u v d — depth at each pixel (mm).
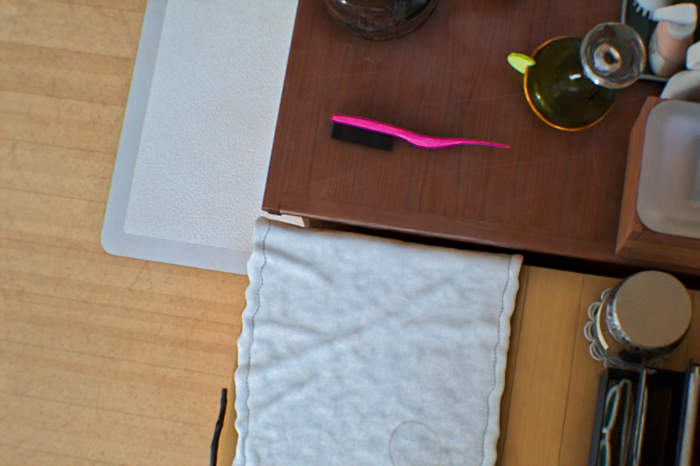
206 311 2777
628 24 1888
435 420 1842
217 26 2874
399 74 1895
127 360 2767
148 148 2833
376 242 1886
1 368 2776
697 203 1672
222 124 2835
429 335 1862
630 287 1682
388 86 1892
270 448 1846
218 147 2827
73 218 2825
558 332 1861
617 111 1871
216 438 1928
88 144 2852
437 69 1893
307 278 1884
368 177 1871
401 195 1864
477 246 1953
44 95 2876
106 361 2769
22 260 2815
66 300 2795
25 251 2818
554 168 1861
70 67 2885
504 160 1866
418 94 1888
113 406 2752
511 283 1865
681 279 1951
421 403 1847
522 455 1833
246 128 2831
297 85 1899
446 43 1899
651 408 1836
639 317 1675
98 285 2798
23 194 2840
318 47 1907
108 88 2872
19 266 2813
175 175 2820
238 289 2782
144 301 2787
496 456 1822
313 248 1891
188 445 2731
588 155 1862
